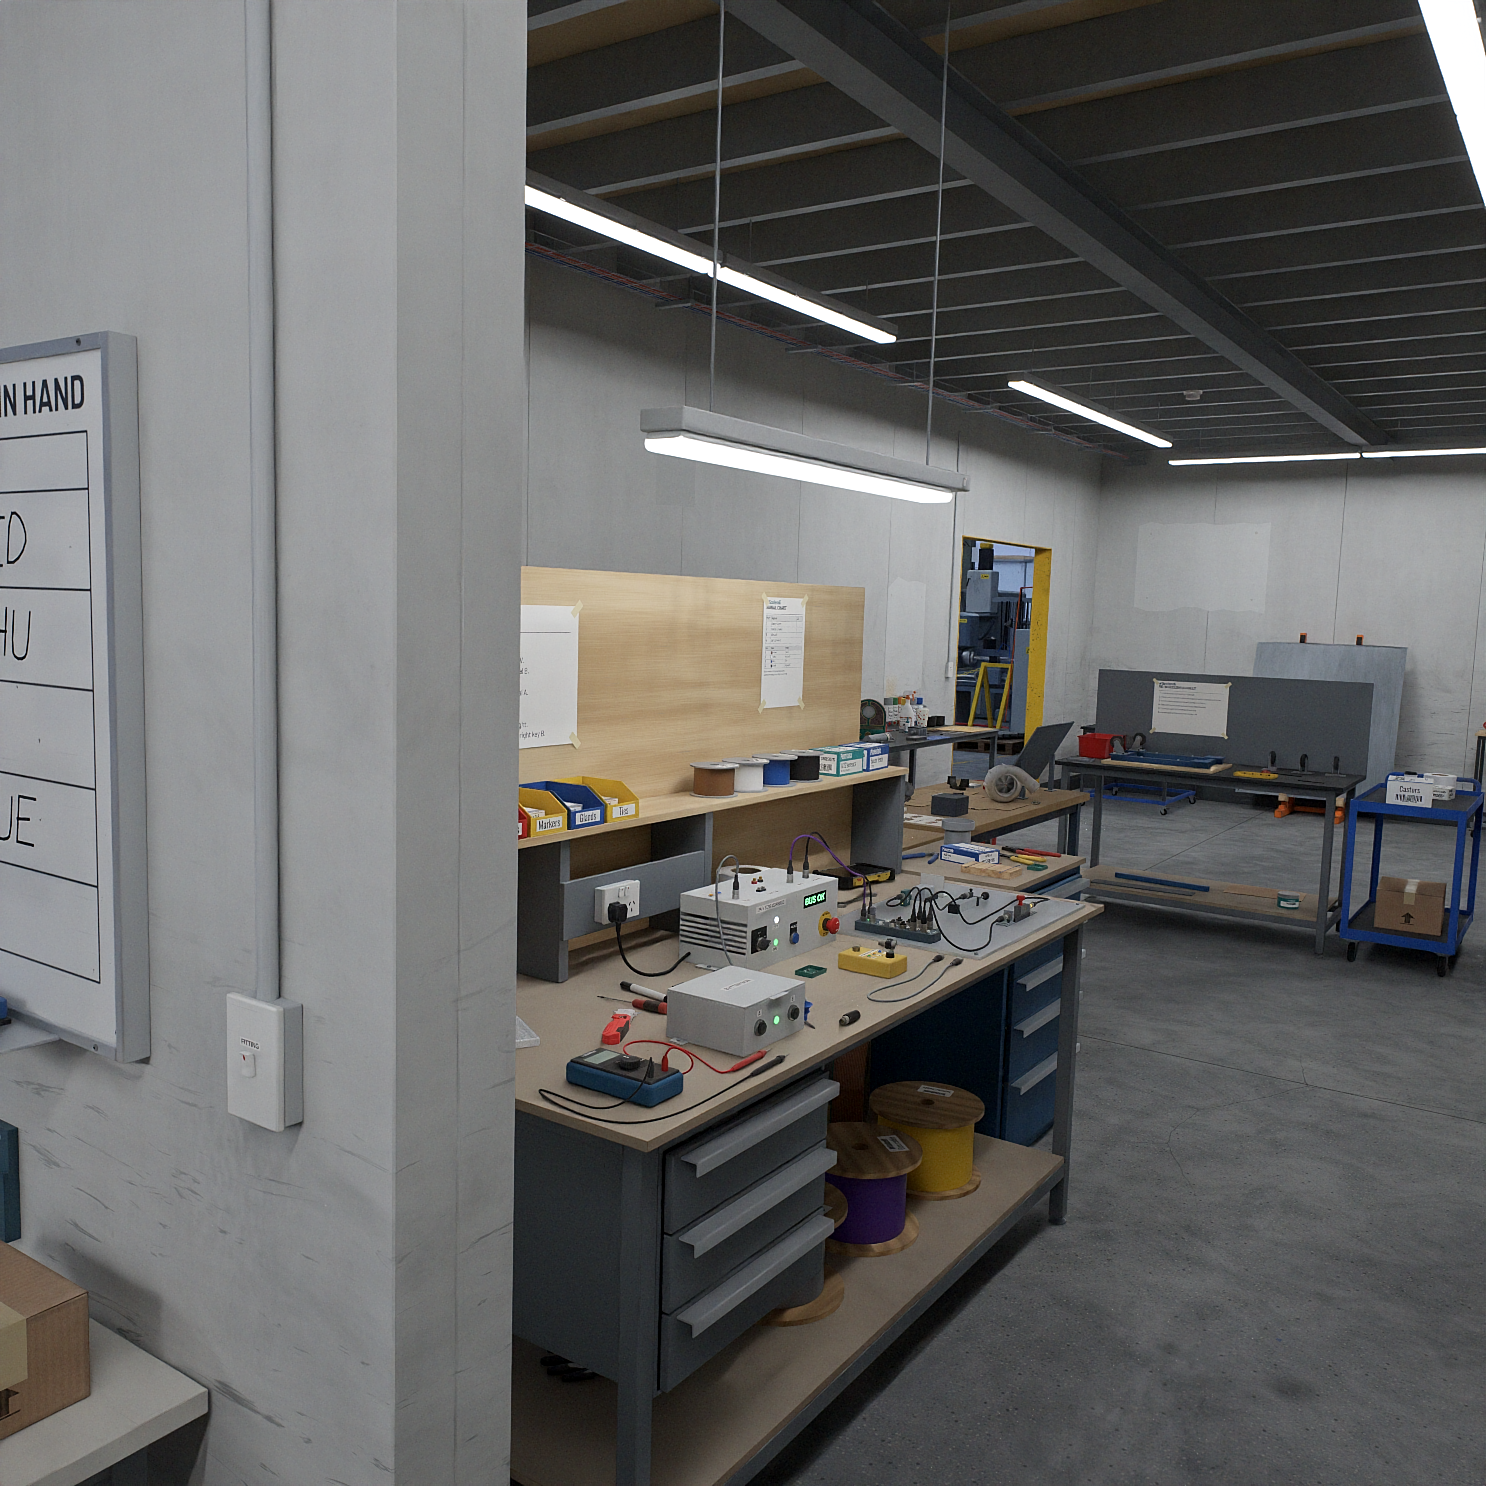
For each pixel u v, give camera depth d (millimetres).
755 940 2757
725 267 5162
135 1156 1353
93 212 1274
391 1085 1113
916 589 9499
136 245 1237
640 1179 1940
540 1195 2125
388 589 1070
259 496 1127
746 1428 2334
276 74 1104
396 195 1034
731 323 6815
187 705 1244
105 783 1291
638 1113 1977
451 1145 1174
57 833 1350
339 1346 1179
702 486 7224
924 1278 2877
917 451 9328
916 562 9463
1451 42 2956
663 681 3088
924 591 9610
